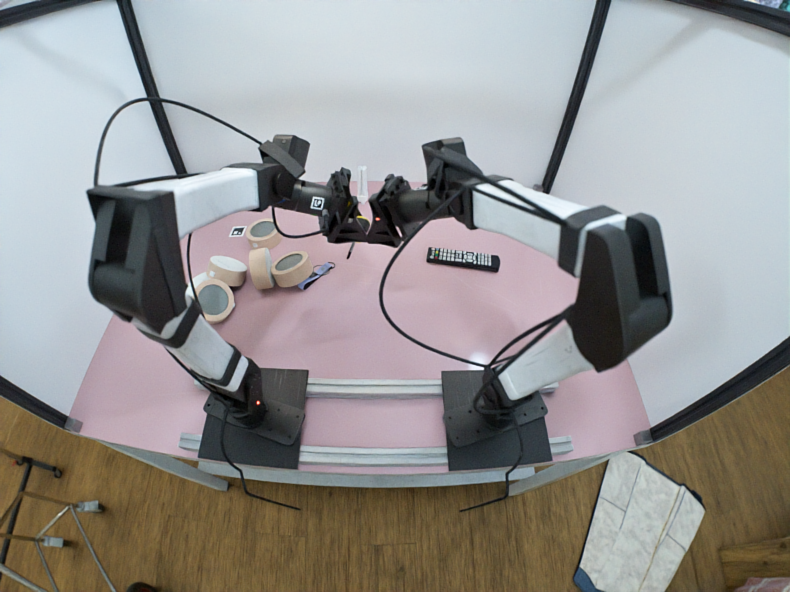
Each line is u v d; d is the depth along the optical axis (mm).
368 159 1054
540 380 395
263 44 731
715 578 923
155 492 1201
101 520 1064
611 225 240
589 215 263
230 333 724
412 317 770
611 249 223
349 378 671
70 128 519
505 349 413
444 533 1202
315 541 1162
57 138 488
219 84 806
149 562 998
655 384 600
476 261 861
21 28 317
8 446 1163
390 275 849
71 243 579
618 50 619
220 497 1236
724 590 875
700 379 474
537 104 885
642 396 639
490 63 795
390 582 1071
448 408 600
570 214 268
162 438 558
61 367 547
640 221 246
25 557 845
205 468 1109
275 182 439
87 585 862
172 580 971
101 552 973
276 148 479
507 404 470
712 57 367
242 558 1083
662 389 576
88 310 644
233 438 543
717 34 340
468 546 1165
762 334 347
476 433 560
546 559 1110
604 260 232
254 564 1074
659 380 588
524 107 897
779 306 318
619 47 612
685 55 426
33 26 341
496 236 960
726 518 1098
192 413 599
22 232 437
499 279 853
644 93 570
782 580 566
